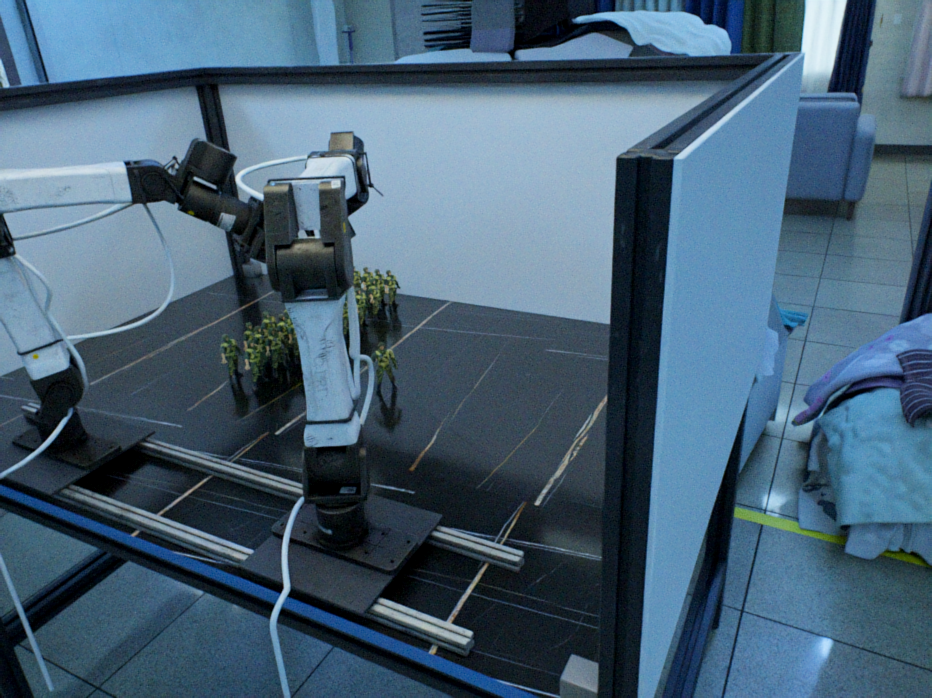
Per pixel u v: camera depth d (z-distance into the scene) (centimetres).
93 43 481.9
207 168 113.9
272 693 166.8
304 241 82.5
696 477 80.2
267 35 616.0
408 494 108.8
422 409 132.2
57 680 173.7
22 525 229.1
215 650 179.1
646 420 56.6
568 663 75.1
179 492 112.5
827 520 210.3
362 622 86.3
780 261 419.4
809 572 193.0
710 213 61.1
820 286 380.4
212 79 184.3
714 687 162.4
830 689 160.7
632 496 60.3
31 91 147.6
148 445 121.8
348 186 98.0
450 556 95.9
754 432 226.7
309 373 86.4
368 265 189.6
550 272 165.3
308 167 93.8
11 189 102.9
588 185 152.9
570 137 150.6
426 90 161.8
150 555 105.3
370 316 175.0
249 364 153.6
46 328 111.9
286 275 81.8
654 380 54.9
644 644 66.0
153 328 174.9
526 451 117.8
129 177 108.7
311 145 182.8
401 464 116.2
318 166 92.9
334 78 167.2
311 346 85.0
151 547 102.2
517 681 77.7
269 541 96.7
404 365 149.3
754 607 182.9
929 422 192.8
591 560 93.9
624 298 53.4
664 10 244.3
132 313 181.1
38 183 104.5
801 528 208.4
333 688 167.1
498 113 156.0
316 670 171.9
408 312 176.1
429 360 150.9
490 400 134.0
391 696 164.3
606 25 219.5
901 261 408.7
